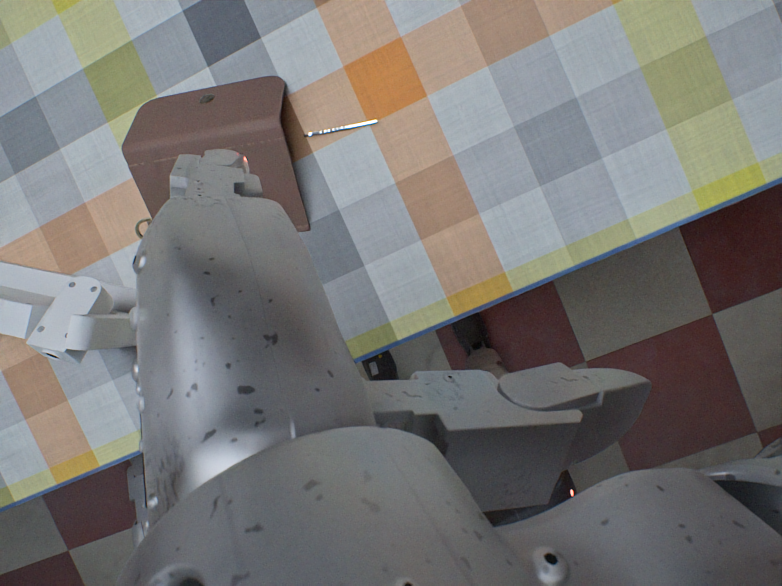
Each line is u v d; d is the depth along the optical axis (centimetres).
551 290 114.5
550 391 12.1
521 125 35.7
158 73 38.5
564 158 35.6
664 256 110.8
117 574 135.6
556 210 36.1
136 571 6.1
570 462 13.4
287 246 10.7
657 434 114.9
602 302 113.4
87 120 39.5
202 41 37.8
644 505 6.9
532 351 116.3
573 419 11.2
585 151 35.4
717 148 34.4
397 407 10.6
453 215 36.9
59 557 137.3
